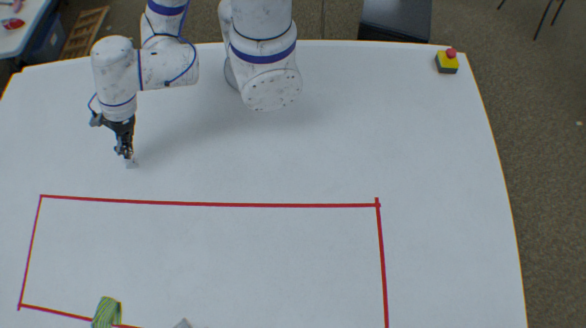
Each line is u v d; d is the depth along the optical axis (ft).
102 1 8.842
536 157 6.316
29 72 4.010
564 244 5.437
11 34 4.892
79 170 3.298
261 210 3.102
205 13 8.242
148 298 2.738
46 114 3.650
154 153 3.373
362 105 3.592
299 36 7.774
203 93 3.692
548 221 5.672
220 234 3.006
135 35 8.001
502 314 2.587
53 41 7.570
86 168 3.307
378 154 3.335
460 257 2.858
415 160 3.301
